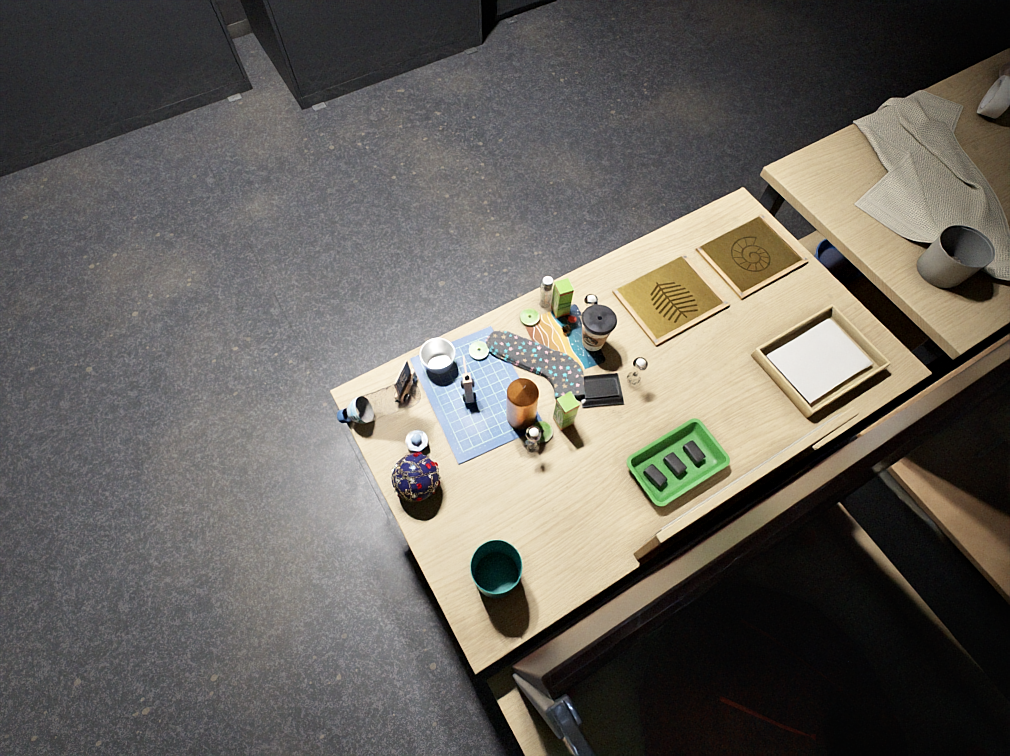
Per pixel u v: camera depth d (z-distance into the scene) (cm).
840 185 161.3
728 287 151.6
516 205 251.7
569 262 238.7
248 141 265.8
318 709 167.3
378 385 137.6
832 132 274.6
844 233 153.8
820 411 136.5
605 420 134.6
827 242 213.4
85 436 202.4
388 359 217.6
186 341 219.6
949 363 220.8
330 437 203.7
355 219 246.8
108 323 222.4
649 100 282.2
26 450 199.8
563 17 309.5
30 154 253.0
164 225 243.7
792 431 134.2
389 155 263.4
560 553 121.3
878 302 205.9
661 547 122.2
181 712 166.4
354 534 189.2
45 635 174.6
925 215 154.5
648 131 272.9
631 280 152.1
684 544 189.5
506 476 128.4
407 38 274.2
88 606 178.4
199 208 248.0
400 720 166.5
